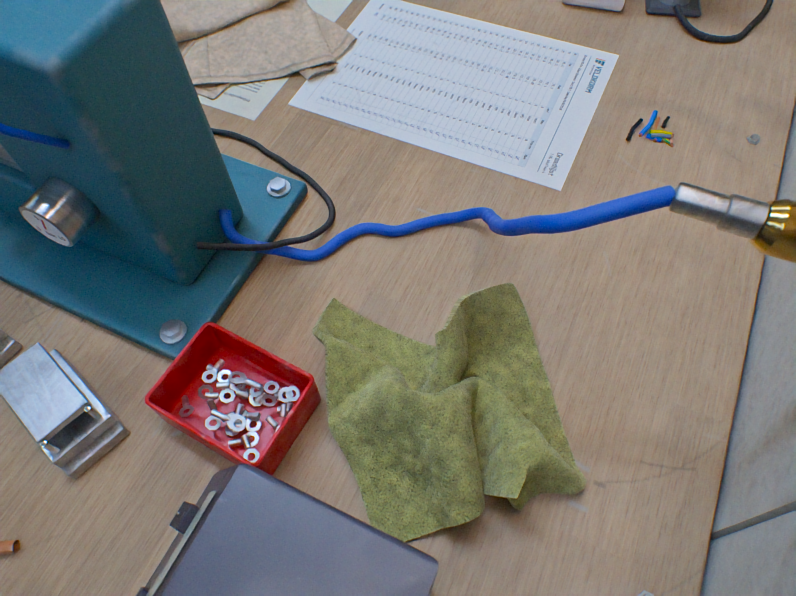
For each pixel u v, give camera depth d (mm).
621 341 468
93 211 428
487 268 508
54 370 428
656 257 508
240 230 522
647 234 520
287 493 291
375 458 419
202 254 488
